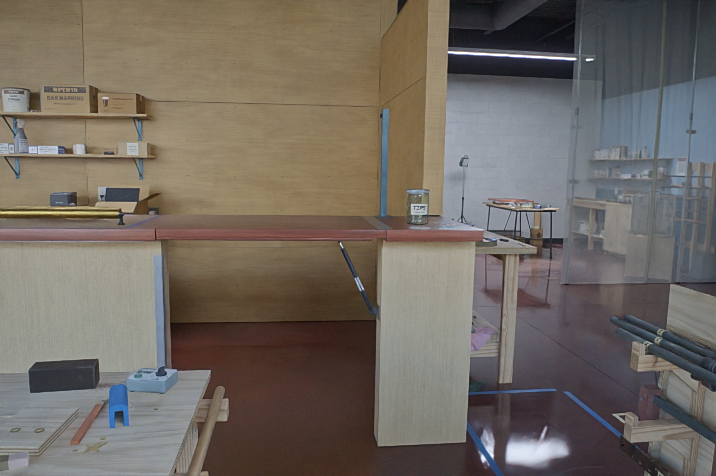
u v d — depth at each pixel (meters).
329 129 4.758
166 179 4.649
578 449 2.718
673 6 8.382
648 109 9.039
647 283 6.905
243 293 4.849
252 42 4.590
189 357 3.956
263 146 4.710
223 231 2.388
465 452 2.682
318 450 2.681
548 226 10.653
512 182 10.454
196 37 4.532
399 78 3.916
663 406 1.726
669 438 1.630
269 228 2.434
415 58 3.402
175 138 4.615
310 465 2.542
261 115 4.675
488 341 3.563
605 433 2.888
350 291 4.962
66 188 4.560
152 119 4.574
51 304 2.446
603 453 2.679
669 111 8.519
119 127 4.550
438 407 2.731
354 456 2.630
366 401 3.264
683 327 1.709
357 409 3.153
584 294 6.228
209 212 4.726
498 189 10.438
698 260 7.196
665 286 6.734
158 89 4.548
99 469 0.827
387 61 4.415
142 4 4.448
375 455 2.643
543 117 10.365
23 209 2.509
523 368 3.850
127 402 0.985
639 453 1.809
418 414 2.723
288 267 4.868
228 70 4.596
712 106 7.609
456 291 2.665
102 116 4.344
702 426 1.551
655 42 8.834
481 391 3.437
